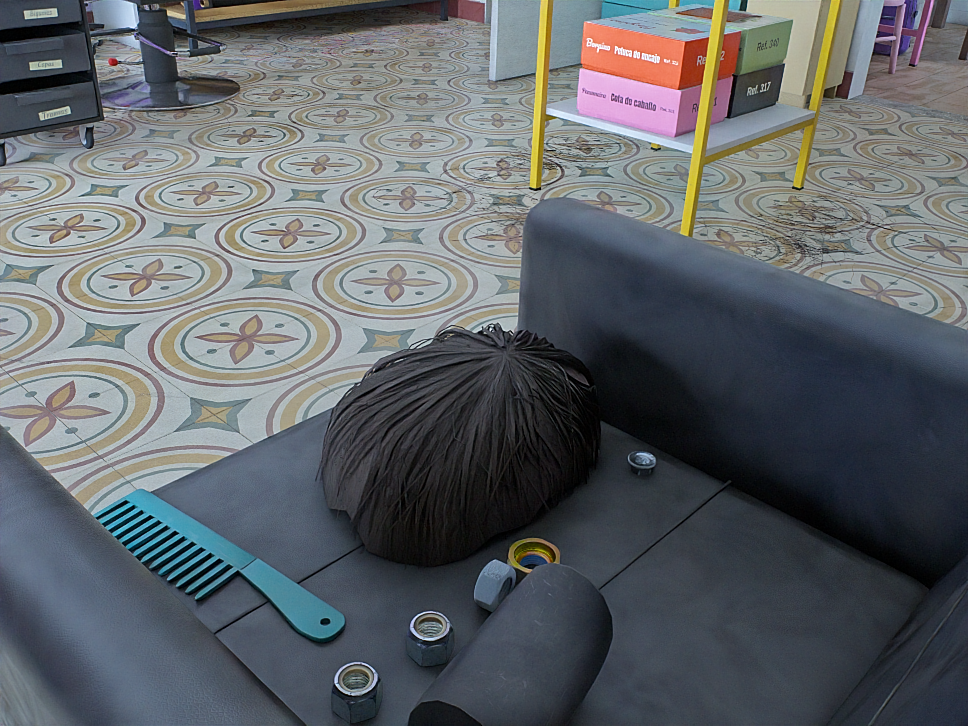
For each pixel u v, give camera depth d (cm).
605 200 263.5
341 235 233.8
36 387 166.2
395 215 247.3
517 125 329.0
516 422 67.2
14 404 161.3
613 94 243.1
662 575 65.5
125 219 238.3
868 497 70.4
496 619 53.2
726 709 55.5
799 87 357.3
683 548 68.1
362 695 52.9
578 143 312.1
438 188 267.5
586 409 72.1
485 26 499.3
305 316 194.2
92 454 149.3
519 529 69.3
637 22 244.4
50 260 214.4
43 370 171.5
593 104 248.6
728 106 252.7
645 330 80.1
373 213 248.1
